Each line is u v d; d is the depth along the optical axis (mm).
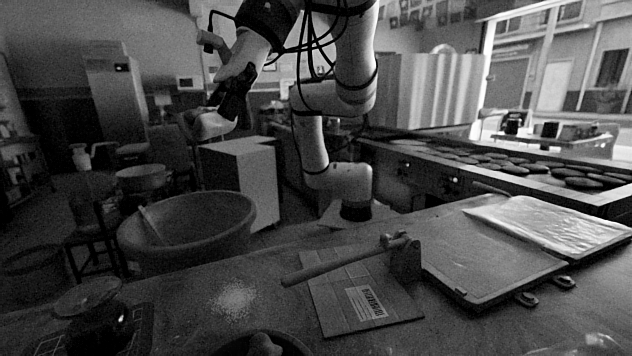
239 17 451
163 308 461
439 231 630
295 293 483
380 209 1244
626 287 464
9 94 3962
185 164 2564
